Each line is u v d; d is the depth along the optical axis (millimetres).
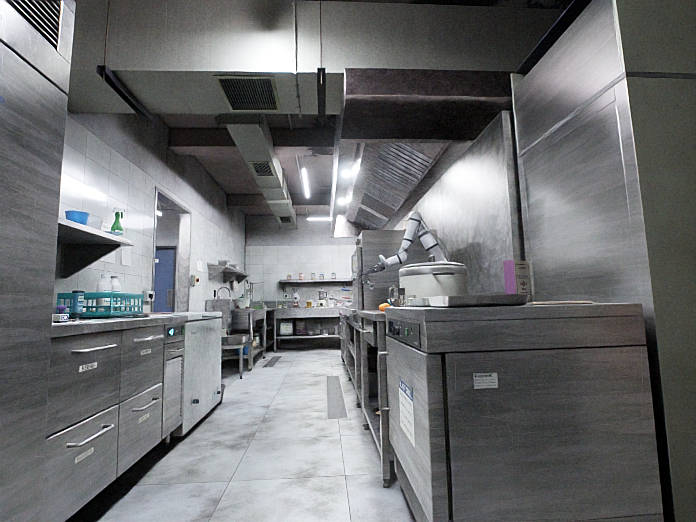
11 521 1036
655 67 1278
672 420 1136
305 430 2662
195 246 4913
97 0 2089
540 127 1777
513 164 2013
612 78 1326
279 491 1789
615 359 1149
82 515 1599
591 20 1421
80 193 2570
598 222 1412
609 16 1330
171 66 2071
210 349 3078
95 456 1484
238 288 7369
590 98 1441
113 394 1625
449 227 2937
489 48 2209
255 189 6366
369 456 2180
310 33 2147
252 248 8042
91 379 1472
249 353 5165
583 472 1103
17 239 1086
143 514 1604
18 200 1091
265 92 2344
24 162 1115
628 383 1143
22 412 1090
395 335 1583
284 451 2284
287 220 7108
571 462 1105
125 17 2088
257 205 6590
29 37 1135
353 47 2153
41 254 1182
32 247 1144
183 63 2077
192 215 4816
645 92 1263
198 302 4993
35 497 1128
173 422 2284
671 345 1164
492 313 1141
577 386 1132
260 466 2076
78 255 2392
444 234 3061
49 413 1238
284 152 4321
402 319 1450
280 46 2126
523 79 1917
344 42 2154
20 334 1090
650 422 1133
